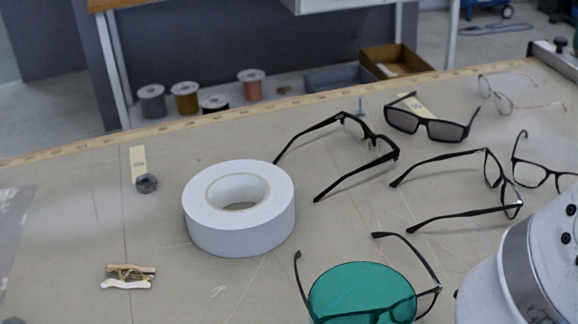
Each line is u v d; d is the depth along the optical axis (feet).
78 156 2.760
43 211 2.370
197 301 1.889
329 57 8.777
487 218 2.172
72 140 8.577
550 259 0.750
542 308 0.767
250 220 2.011
